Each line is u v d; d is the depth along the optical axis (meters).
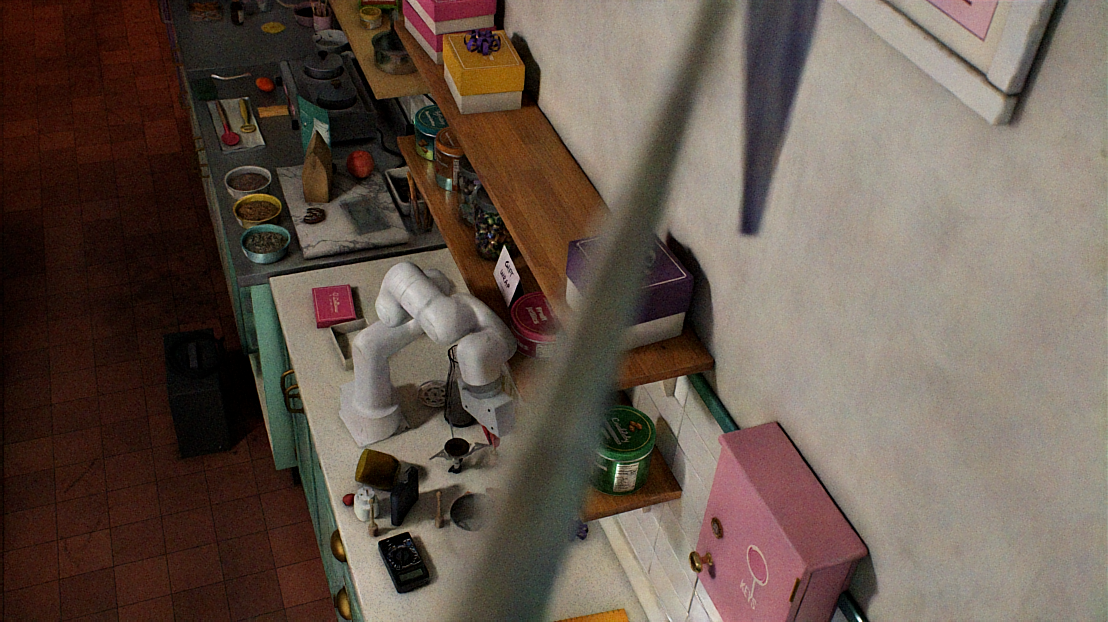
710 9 0.176
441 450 2.376
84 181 4.756
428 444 2.526
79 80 5.403
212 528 3.400
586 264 0.139
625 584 2.269
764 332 1.580
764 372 1.601
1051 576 1.112
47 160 4.858
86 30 5.801
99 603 3.169
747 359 1.643
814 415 1.491
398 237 3.077
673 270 1.714
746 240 1.580
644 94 1.816
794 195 1.437
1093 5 0.936
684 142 0.157
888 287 1.281
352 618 2.593
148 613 3.155
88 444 3.623
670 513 2.020
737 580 1.600
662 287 1.682
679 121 0.157
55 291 4.193
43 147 4.933
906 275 1.245
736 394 1.698
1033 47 0.992
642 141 0.154
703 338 1.773
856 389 1.383
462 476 2.460
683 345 1.765
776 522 1.443
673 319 1.749
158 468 3.567
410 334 2.431
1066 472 1.066
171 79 5.475
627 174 0.150
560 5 2.099
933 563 1.296
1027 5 0.976
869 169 1.275
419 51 2.465
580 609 2.214
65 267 4.306
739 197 1.577
